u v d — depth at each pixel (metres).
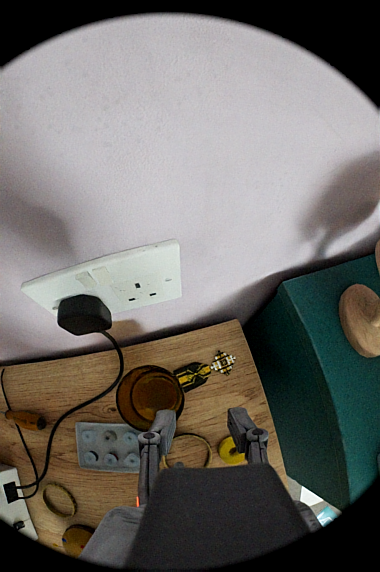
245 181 0.104
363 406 0.117
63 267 0.136
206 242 0.152
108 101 0.052
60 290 0.146
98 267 0.135
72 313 0.145
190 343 0.287
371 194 0.117
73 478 0.181
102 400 0.251
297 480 0.189
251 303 0.311
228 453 0.185
